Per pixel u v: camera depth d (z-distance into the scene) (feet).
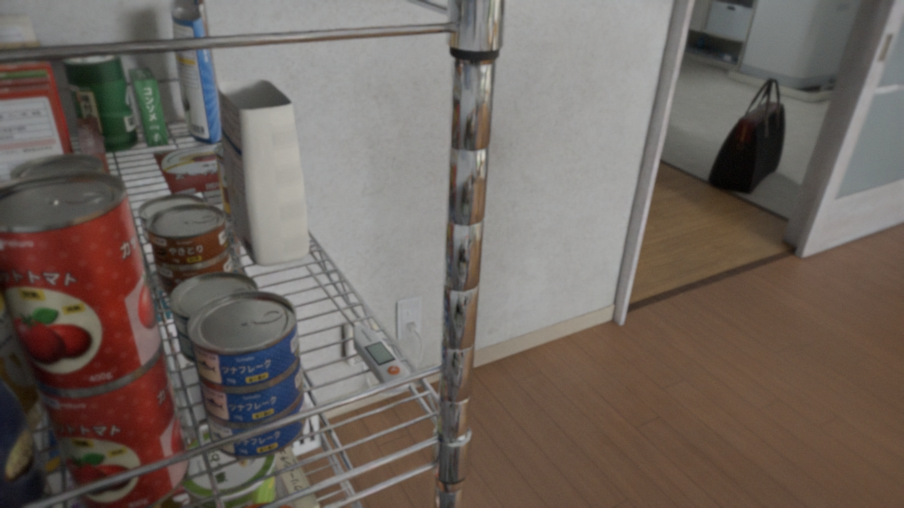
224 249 2.157
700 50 18.604
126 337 1.225
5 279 1.100
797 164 11.457
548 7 4.777
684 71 17.268
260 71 3.931
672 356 6.493
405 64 4.400
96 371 1.208
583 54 5.150
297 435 1.615
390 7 4.162
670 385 6.105
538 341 6.527
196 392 3.405
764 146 10.005
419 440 5.360
